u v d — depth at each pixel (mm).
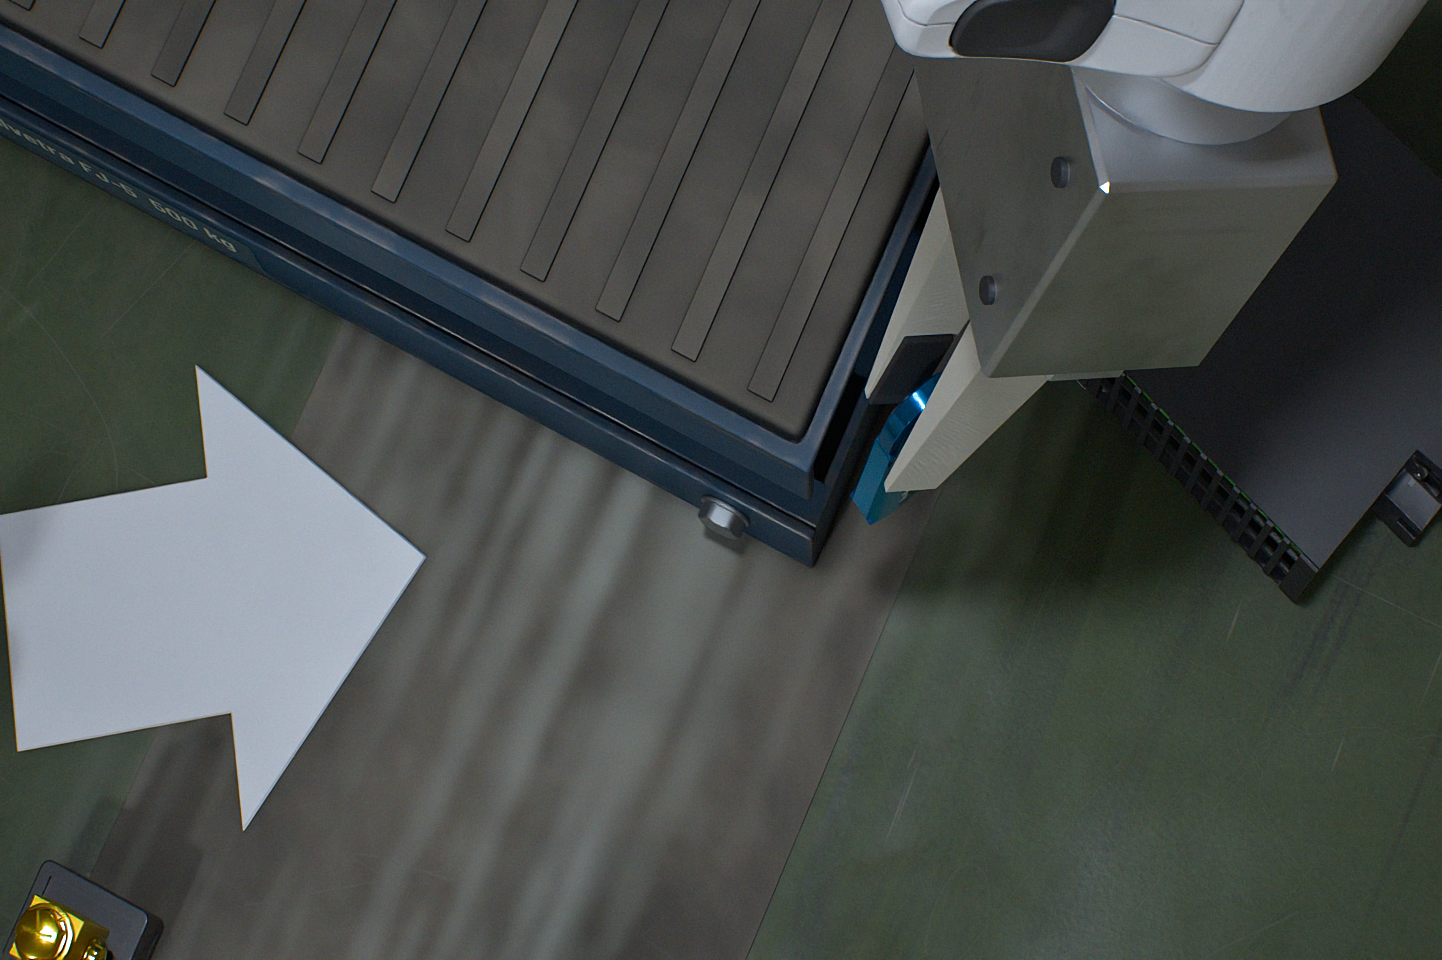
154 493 975
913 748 950
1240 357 921
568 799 951
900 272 976
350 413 978
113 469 979
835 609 959
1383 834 938
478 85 857
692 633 959
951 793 947
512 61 858
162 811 956
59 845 956
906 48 597
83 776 960
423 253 857
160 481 978
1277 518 911
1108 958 935
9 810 959
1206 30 596
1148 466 964
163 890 951
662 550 965
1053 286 668
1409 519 934
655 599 962
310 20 863
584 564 965
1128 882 939
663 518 967
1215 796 943
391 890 948
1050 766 947
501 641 962
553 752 954
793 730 952
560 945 943
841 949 939
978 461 967
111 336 988
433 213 850
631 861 947
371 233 858
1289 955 933
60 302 991
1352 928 933
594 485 970
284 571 968
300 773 957
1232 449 916
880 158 848
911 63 851
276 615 965
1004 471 966
